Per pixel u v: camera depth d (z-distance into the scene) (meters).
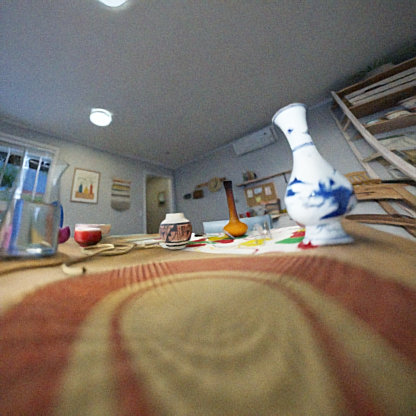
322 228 0.161
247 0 0.832
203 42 1.246
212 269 0.164
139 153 3.488
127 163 3.420
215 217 3.139
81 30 0.966
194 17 1.002
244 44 1.233
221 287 0.109
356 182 1.274
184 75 1.629
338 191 0.143
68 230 0.388
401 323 0.053
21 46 0.953
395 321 0.054
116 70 1.481
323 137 1.860
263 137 2.555
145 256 0.281
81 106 1.914
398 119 1.107
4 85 1.241
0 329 0.058
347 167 1.527
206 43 1.256
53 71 1.287
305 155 0.207
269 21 0.960
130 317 0.069
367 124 1.267
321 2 0.850
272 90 1.819
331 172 0.162
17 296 0.076
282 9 0.870
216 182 3.244
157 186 4.970
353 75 1.402
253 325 0.053
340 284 0.070
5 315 0.064
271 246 0.233
